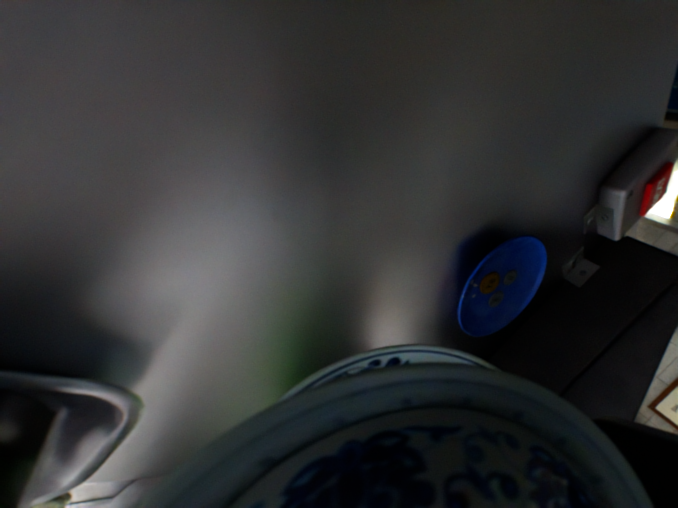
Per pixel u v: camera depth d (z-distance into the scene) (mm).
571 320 329
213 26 81
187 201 101
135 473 156
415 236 173
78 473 117
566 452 52
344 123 115
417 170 147
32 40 67
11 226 81
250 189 110
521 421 50
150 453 154
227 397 162
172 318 121
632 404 277
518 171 192
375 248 161
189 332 128
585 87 182
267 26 87
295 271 141
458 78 131
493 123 157
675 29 200
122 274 102
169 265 109
